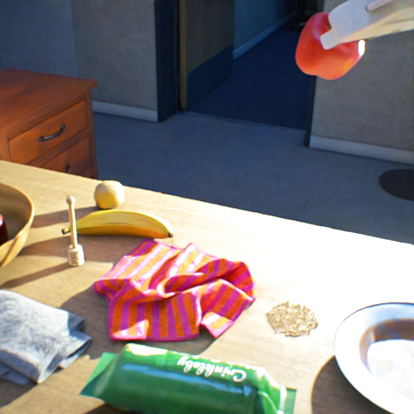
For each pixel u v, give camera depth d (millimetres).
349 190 3225
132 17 3803
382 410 638
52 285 822
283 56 5584
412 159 3515
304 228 965
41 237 929
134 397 597
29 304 737
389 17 604
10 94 2283
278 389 618
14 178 1106
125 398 600
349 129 3591
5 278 835
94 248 904
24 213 897
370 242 931
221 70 4784
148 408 599
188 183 3269
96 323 754
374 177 3368
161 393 589
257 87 4760
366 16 610
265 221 982
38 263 868
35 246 907
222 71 4809
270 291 817
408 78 3331
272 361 700
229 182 3287
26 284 823
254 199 3119
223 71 4831
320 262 881
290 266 870
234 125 4033
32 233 939
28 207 886
